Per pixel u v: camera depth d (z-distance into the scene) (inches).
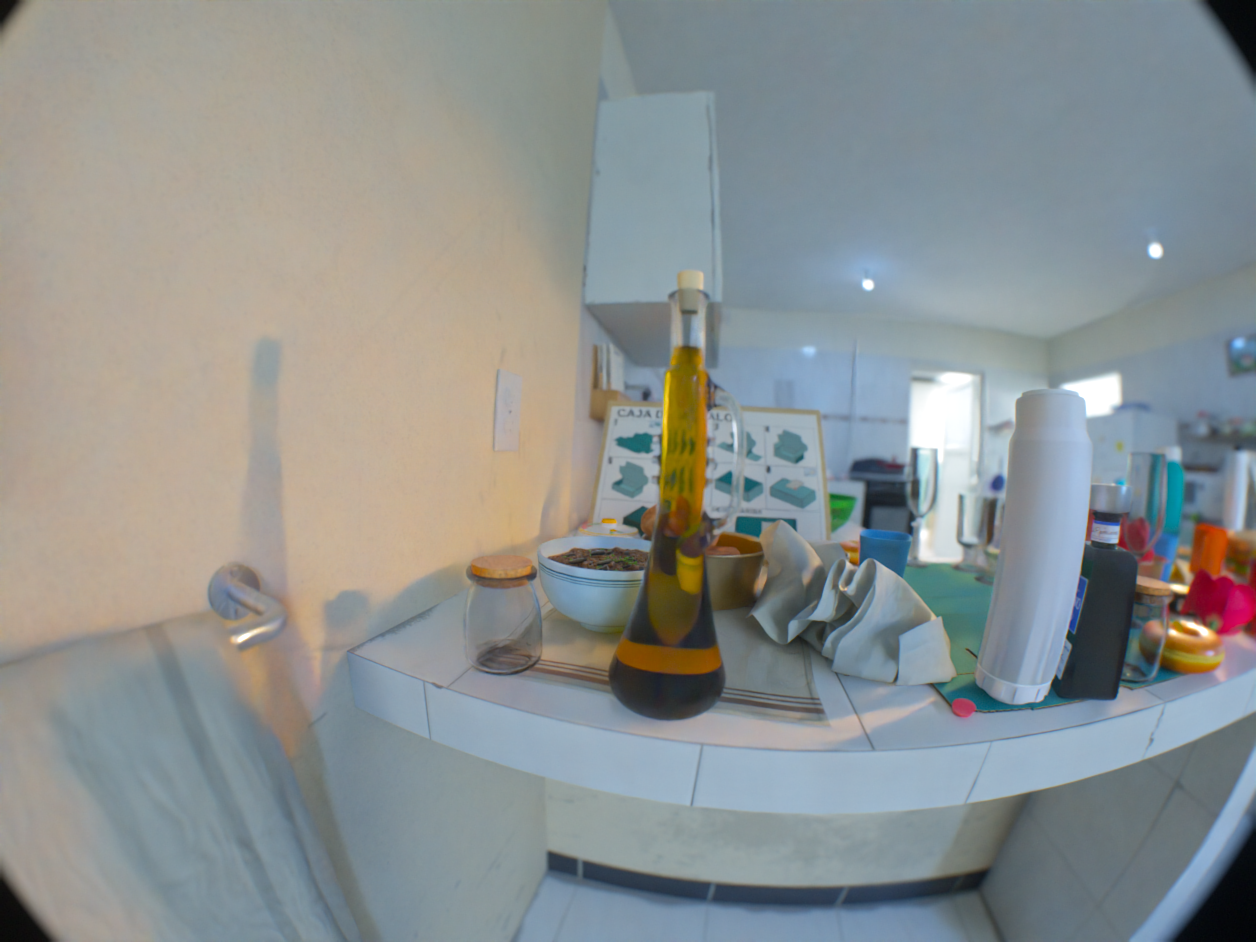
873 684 11.38
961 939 15.19
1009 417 124.45
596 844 29.64
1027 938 10.90
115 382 5.17
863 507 123.12
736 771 9.01
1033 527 8.48
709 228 32.84
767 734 9.46
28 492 3.36
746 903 25.82
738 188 75.51
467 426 19.57
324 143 9.35
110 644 3.52
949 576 22.03
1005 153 43.99
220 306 7.51
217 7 4.37
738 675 12.74
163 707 3.77
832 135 54.41
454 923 15.23
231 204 7.11
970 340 128.47
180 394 6.77
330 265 10.79
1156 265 48.64
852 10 30.01
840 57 38.03
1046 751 6.69
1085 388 132.20
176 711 3.95
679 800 9.35
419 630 14.60
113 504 5.21
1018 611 8.54
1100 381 121.43
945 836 21.91
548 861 30.53
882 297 119.85
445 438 17.88
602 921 24.71
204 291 6.99
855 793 8.19
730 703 11.05
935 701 9.74
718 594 18.61
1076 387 138.81
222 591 7.72
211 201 6.56
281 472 9.86
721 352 152.85
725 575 18.53
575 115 29.33
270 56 6.48
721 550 19.25
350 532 12.56
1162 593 6.64
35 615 3.19
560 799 30.41
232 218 7.26
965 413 141.24
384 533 14.23
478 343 19.95
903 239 82.20
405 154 12.89
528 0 18.59
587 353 37.48
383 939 10.03
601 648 14.67
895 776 7.94
